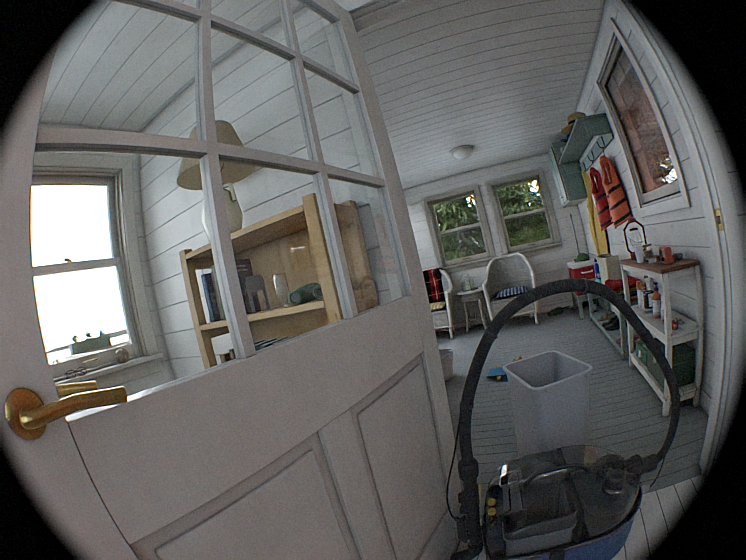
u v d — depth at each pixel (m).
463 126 2.991
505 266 4.701
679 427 1.061
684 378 1.201
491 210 4.778
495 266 4.720
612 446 1.240
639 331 0.709
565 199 3.701
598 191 2.629
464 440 0.817
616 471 0.643
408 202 5.298
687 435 0.969
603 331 2.844
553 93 2.319
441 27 1.422
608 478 0.634
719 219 0.632
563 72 1.930
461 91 2.243
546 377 1.519
